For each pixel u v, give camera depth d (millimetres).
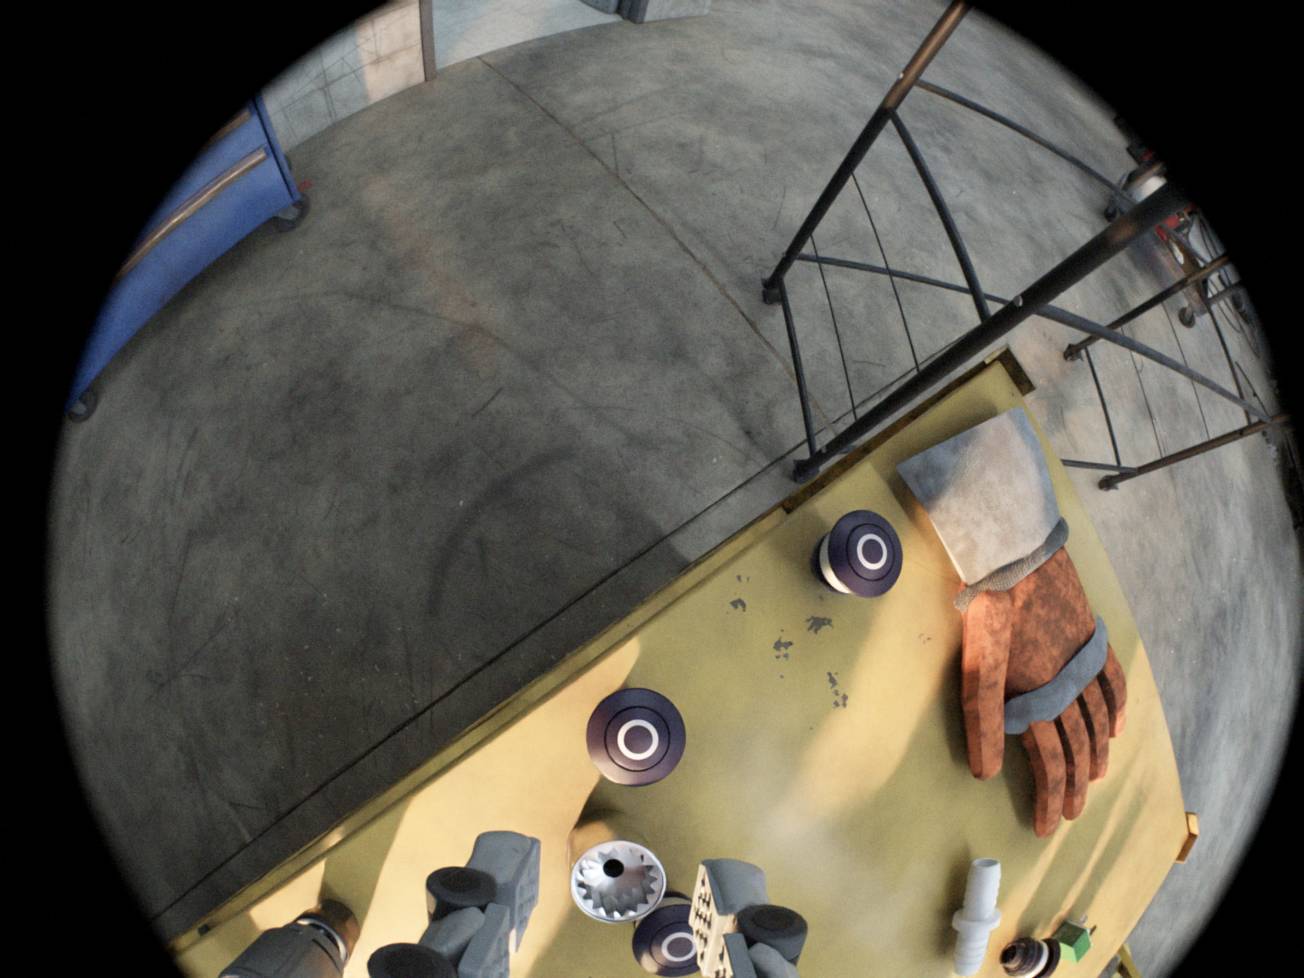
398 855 217
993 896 246
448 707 1097
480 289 1227
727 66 1537
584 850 196
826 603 273
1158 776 318
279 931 147
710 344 1321
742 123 1482
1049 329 1628
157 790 884
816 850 256
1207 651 1662
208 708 964
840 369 1386
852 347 1405
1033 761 264
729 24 1613
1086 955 285
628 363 1273
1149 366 1803
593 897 203
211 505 1025
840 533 235
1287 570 2120
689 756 251
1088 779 291
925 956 259
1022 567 272
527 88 1352
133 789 858
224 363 1064
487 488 1173
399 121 1248
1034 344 1589
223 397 1056
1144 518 1618
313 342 1125
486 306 1225
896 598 282
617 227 1322
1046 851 285
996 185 1738
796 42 1669
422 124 1262
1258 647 1846
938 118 1756
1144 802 312
